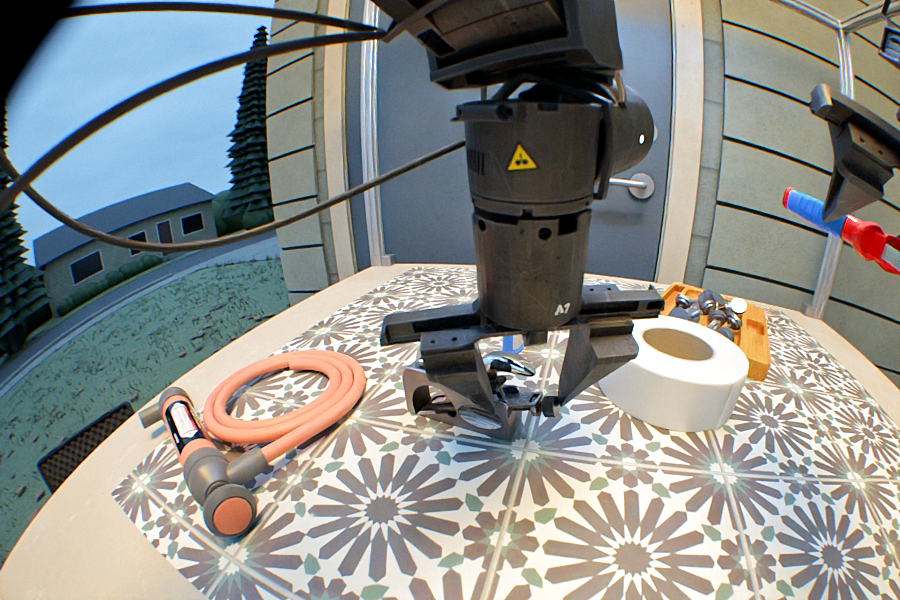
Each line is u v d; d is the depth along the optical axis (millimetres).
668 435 283
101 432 720
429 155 151
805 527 184
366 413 305
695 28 438
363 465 249
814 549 166
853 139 71
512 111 95
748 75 465
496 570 181
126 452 220
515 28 78
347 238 959
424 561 184
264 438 242
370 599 159
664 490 231
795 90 435
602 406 320
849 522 176
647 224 763
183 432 205
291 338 453
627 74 571
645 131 144
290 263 1055
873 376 388
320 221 953
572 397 244
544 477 245
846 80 292
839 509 189
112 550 128
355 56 641
